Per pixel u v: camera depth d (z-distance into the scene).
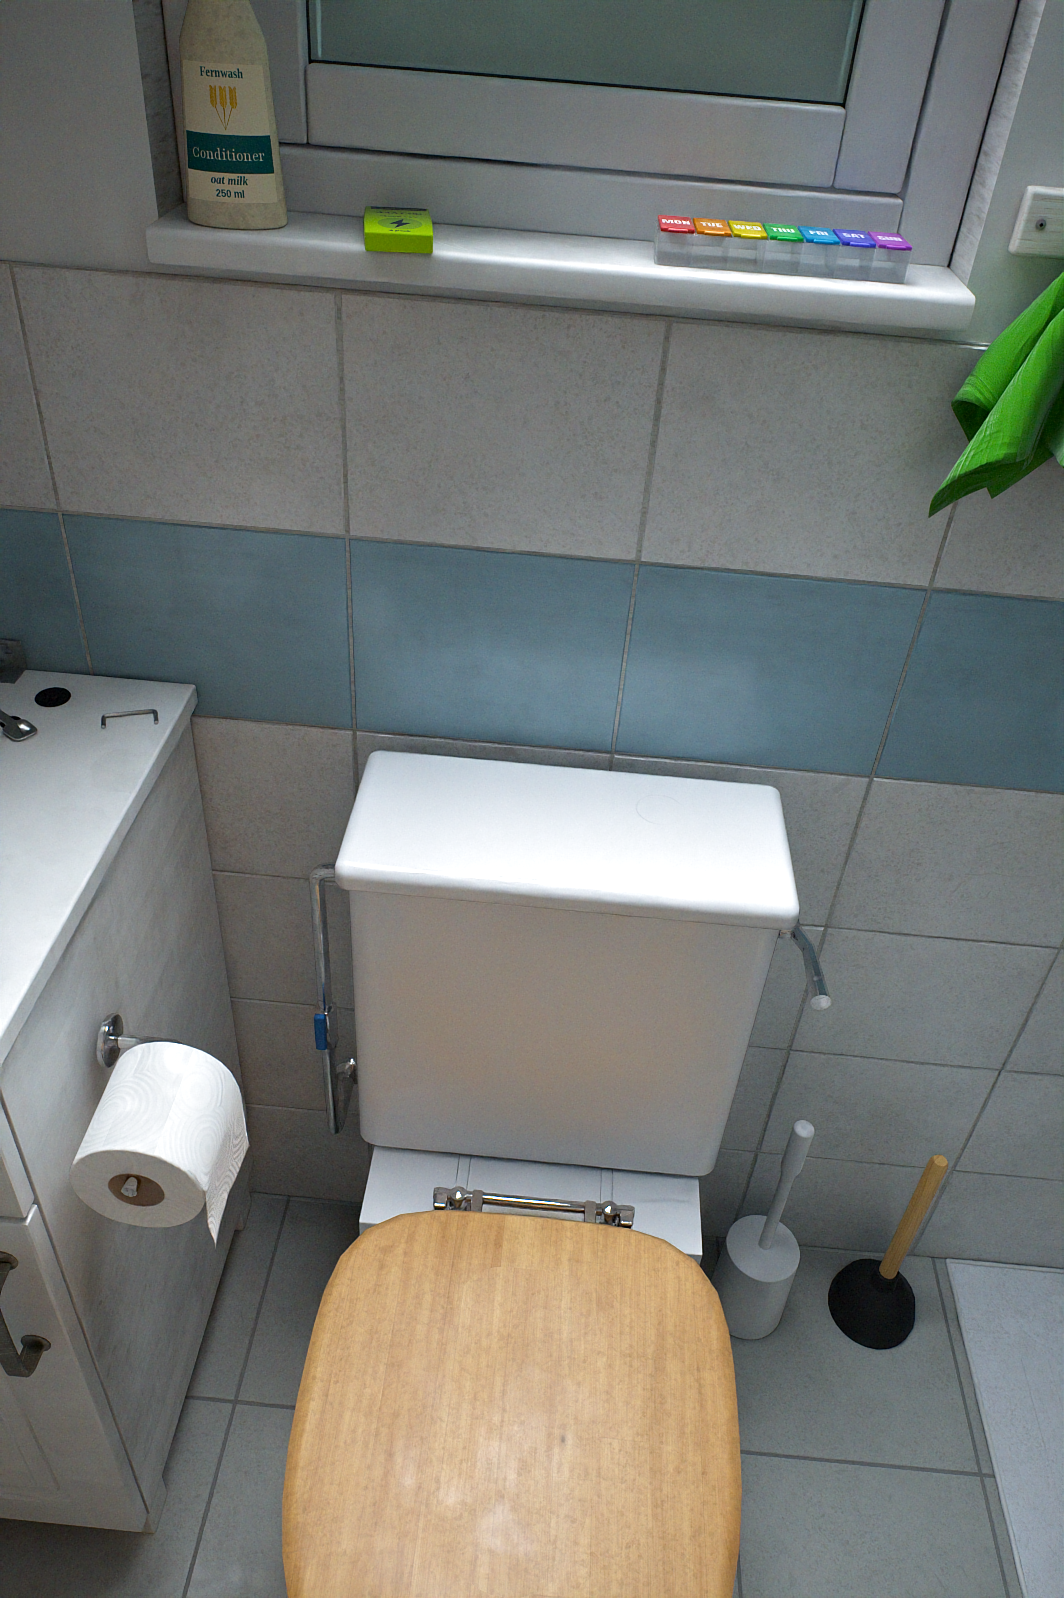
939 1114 1.413
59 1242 0.908
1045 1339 1.519
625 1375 0.998
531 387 0.905
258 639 1.063
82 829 0.918
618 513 0.963
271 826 1.200
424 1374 0.988
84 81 0.802
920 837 1.152
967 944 1.237
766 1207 1.557
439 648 1.055
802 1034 1.342
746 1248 1.444
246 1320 1.476
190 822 1.147
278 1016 1.384
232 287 0.873
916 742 1.083
